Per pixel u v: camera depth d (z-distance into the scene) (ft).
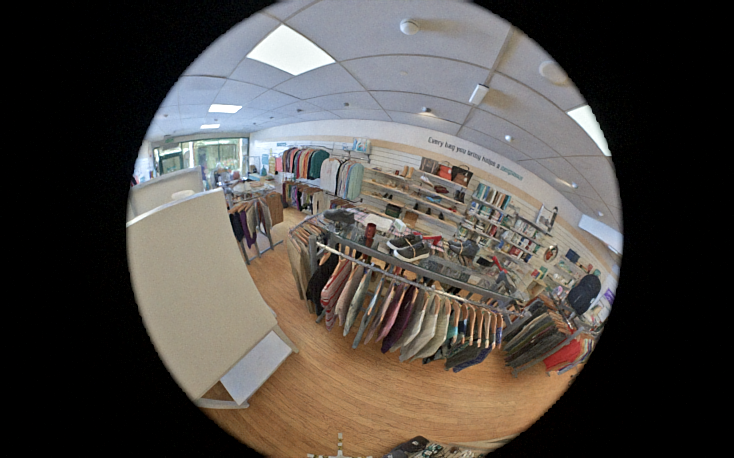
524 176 5.036
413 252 2.773
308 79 2.914
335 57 1.874
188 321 0.541
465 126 4.360
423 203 8.395
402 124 6.956
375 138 7.945
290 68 2.090
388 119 6.792
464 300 2.296
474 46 0.749
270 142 11.734
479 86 1.685
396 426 1.786
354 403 2.416
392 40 1.217
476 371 3.373
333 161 8.273
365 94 4.054
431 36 0.898
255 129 11.141
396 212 8.514
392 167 8.280
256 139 12.726
